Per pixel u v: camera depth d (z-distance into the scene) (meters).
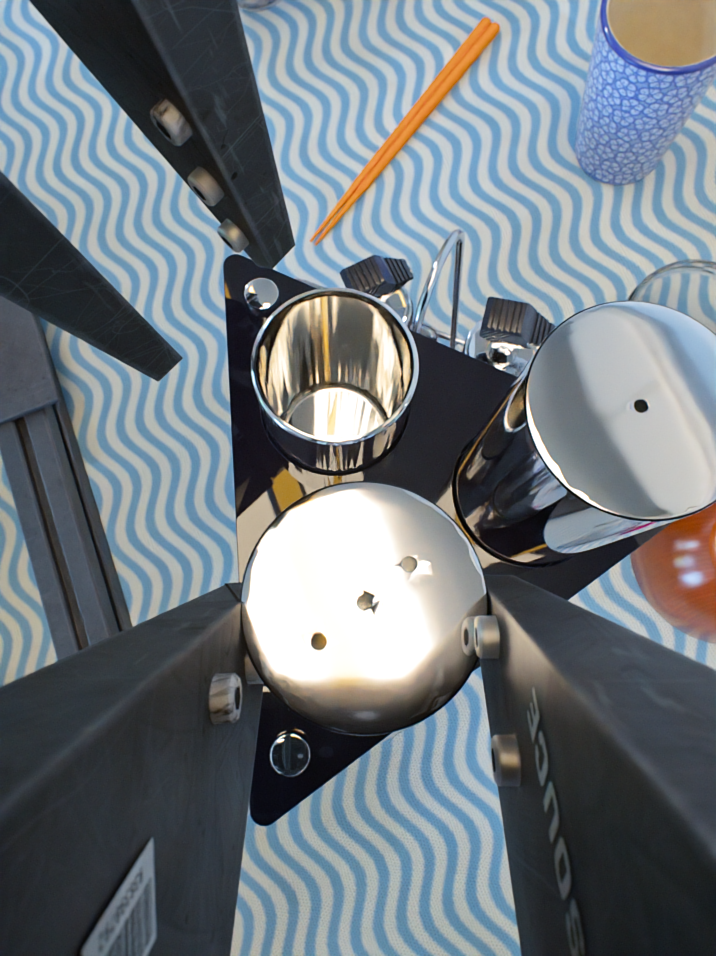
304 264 0.538
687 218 0.508
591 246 0.513
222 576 0.505
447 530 0.108
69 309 0.103
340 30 0.569
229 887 0.093
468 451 0.167
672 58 0.469
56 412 0.524
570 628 0.081
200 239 0.552
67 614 0.473
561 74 0.539
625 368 0.115
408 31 0.561
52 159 0.580
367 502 0.109
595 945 0.055
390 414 0.208
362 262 0.310
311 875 0.464
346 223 0.540
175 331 0.542
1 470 0.539
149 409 0.533
